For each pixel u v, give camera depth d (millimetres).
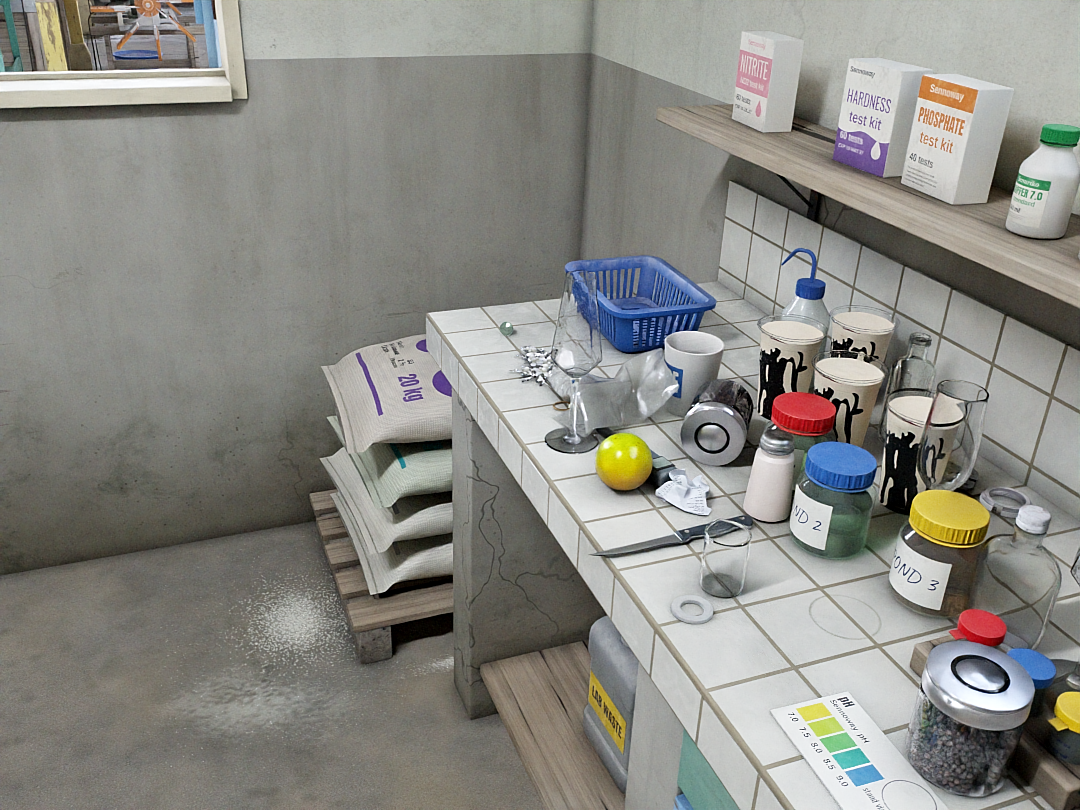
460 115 2356
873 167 1339
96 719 2040
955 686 830
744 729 917
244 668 2183
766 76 1530
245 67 2144
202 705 2083
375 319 2503
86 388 2320
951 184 1215
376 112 2283
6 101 1980
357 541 2374
